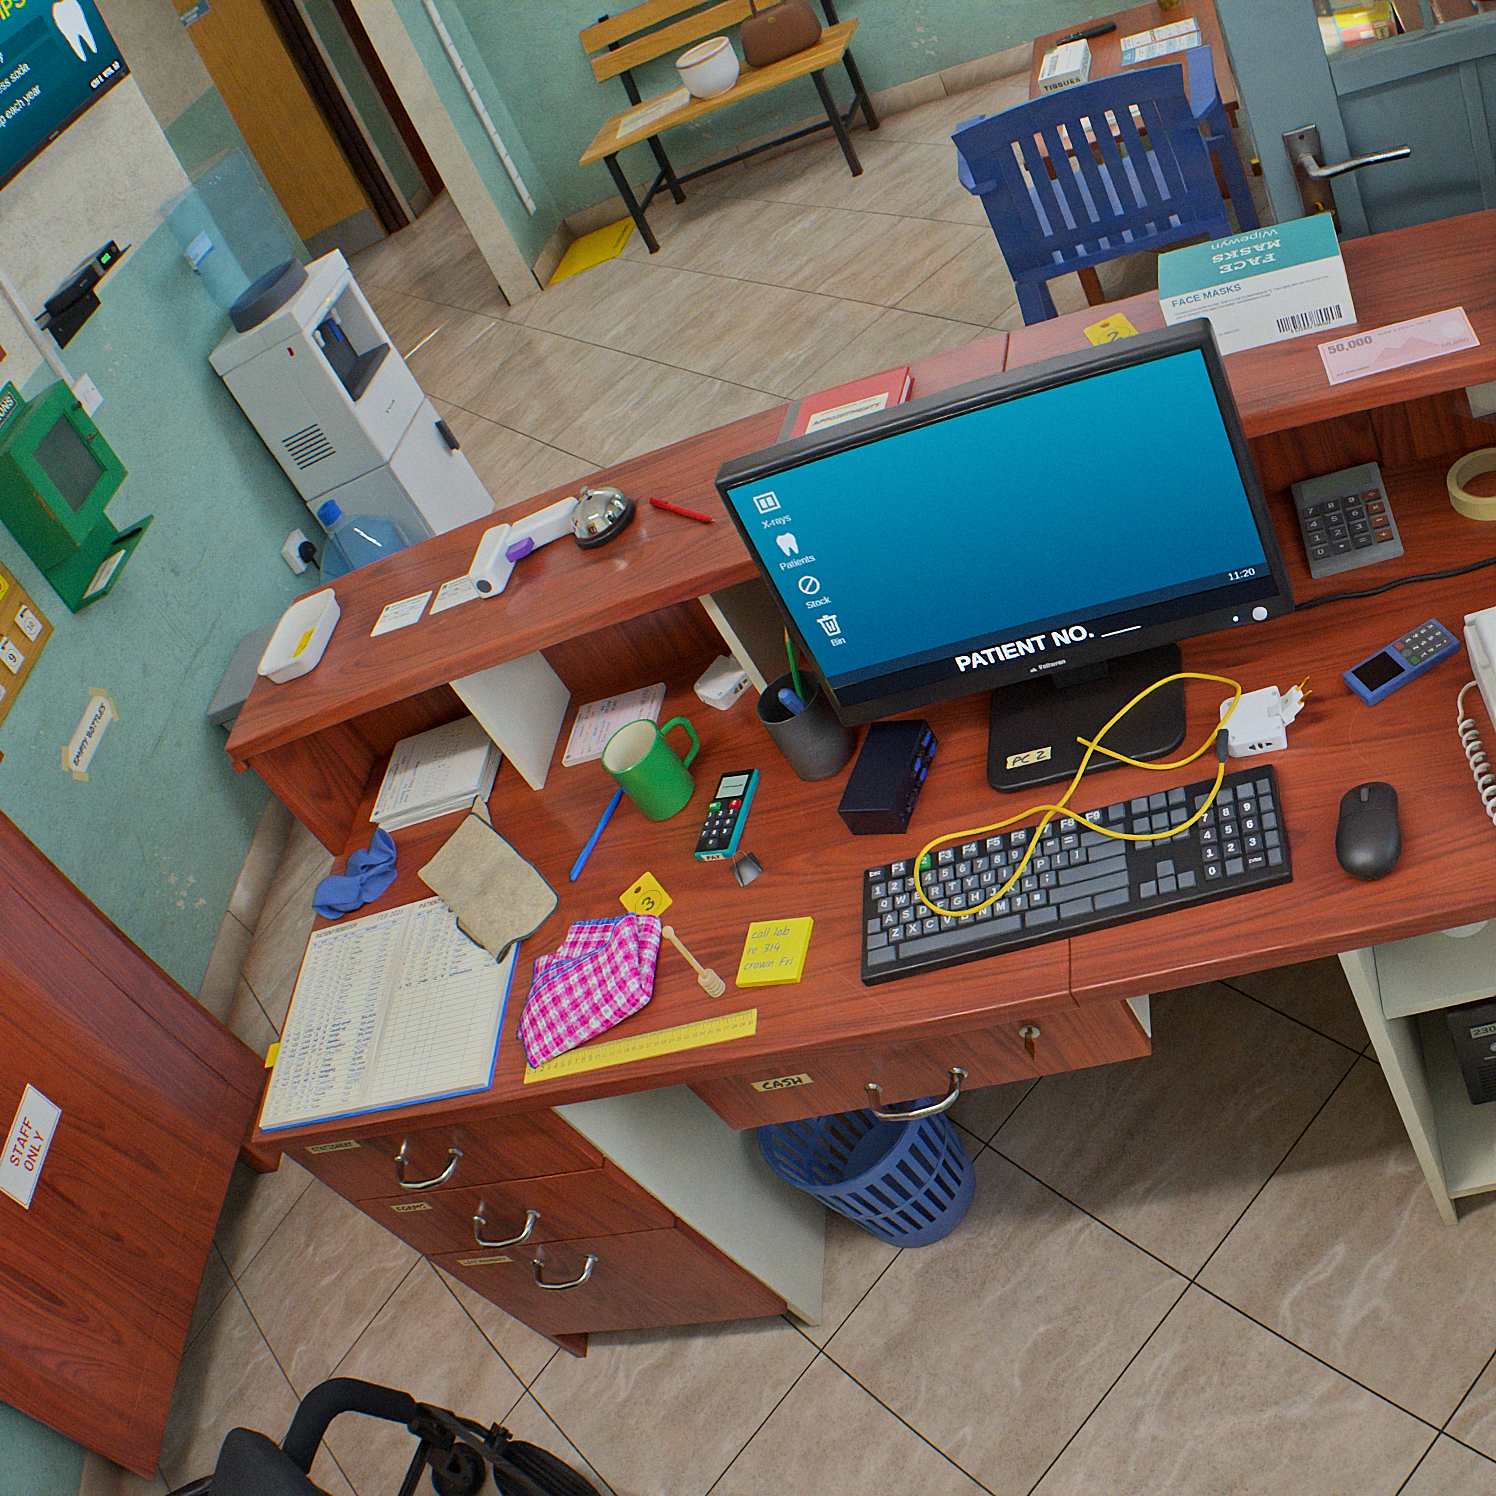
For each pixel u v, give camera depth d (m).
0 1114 1.718
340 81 5.338
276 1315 2.180
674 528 1.607
